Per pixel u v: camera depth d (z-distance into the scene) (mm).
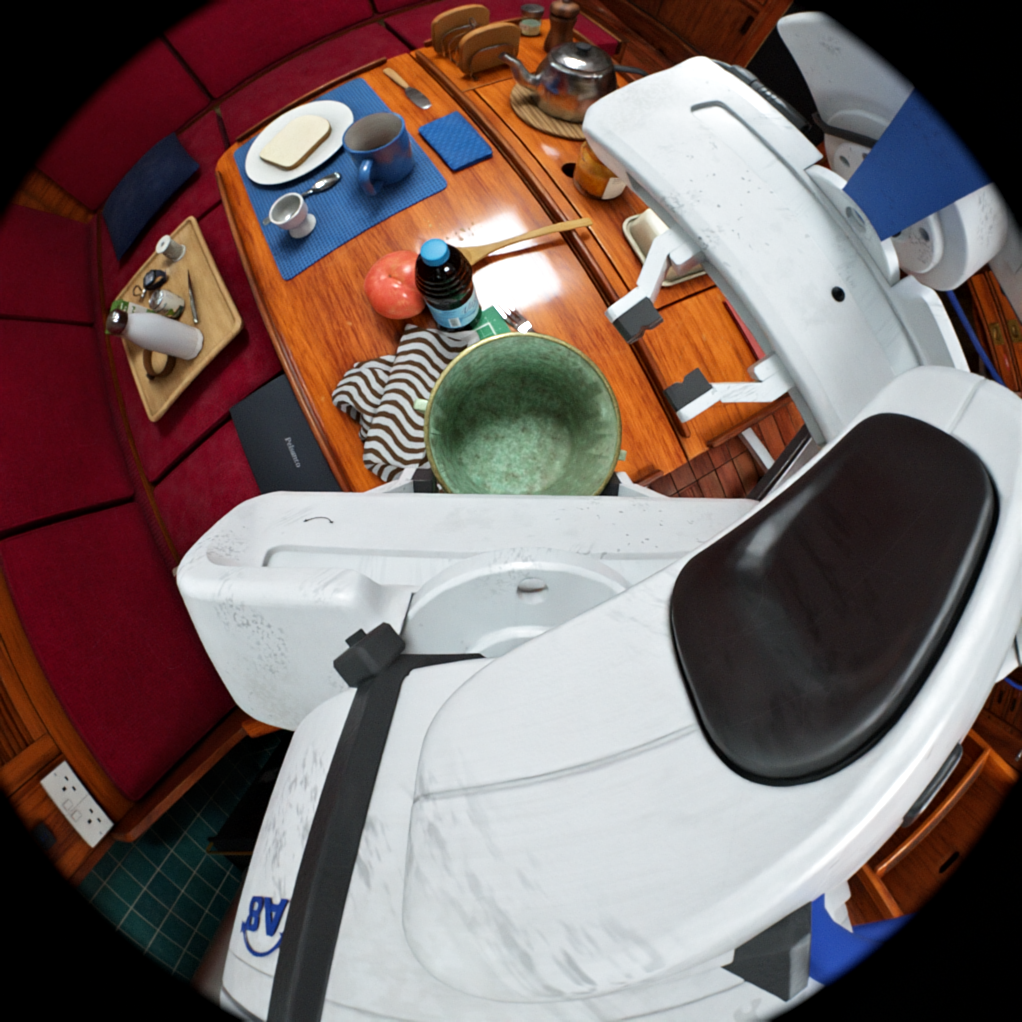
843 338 107
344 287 484
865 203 74
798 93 675
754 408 507
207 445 798
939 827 391
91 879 212
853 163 85
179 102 547
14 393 421
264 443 769
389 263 411
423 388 481
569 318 493
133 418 781
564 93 381
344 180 458
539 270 485
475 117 444
